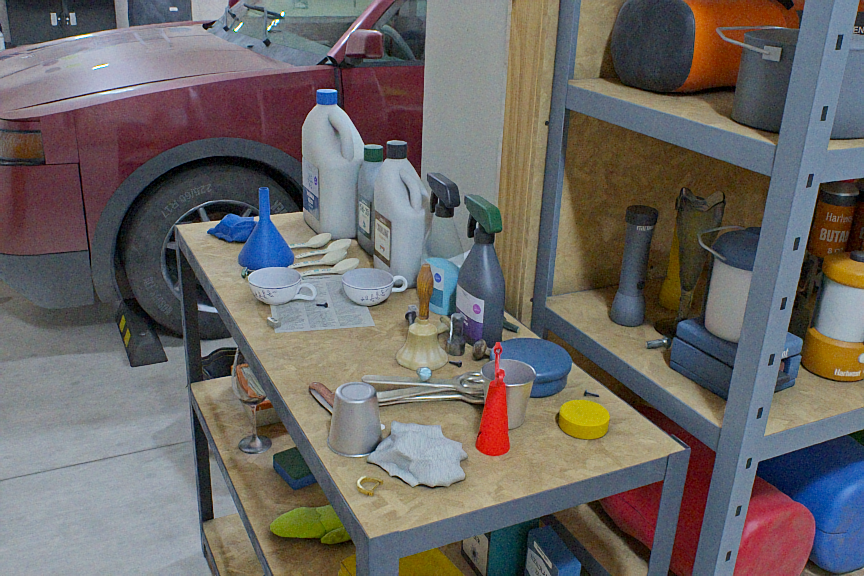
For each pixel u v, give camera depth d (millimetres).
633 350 1317
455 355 1342
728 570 1174
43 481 2461
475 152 1579
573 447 1114
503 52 1442
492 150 1521
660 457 1101
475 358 1328
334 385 1242
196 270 1692
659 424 1461
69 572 2122
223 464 1728
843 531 1350
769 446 1110
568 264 1504
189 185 3059
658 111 1139
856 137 1010
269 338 1376
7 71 3434
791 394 1206
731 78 1254
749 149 1005
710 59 1210
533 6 1331
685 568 1314
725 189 1608
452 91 1628
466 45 1554
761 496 1295
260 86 3048
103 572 2127
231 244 1772
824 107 921
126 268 3094
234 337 1439
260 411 1849
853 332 1219
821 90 910
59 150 2830
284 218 1942
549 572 1318
